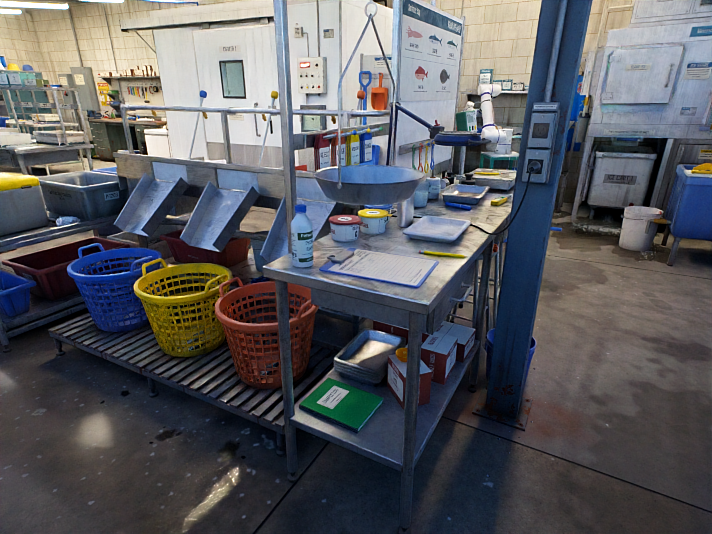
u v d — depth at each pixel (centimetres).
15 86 466.6
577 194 501.4
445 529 150.6
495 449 184.0
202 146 610.0
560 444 187.1
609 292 330.4
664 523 154.3
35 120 769.5
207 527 151.5
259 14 489.9
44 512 158.2
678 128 440.9
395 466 139.3
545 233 167.5
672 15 429.0
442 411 162.4
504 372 194.3
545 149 154.3
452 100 264.8
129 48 911.4
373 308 138.7
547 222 165.9
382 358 184.2
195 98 588.3
